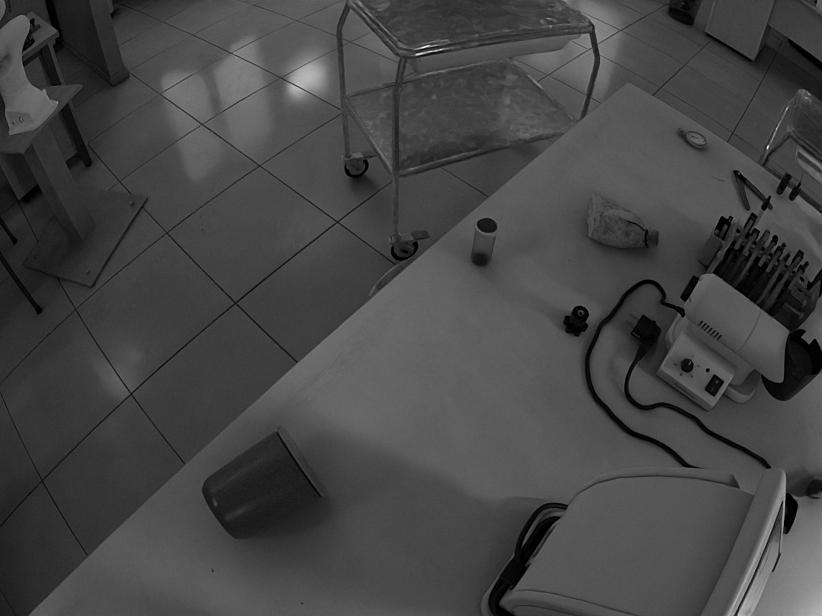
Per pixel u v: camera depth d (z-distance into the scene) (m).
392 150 1.421
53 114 1.338
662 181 0.999
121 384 1.534
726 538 0.312
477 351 0.780
